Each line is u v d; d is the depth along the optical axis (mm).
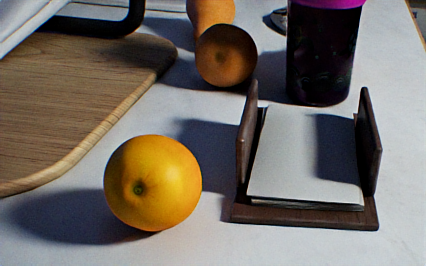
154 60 596
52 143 424
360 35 768
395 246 359
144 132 475
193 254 339
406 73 646
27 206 371
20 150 412
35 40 627
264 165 408
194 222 368
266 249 348
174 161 321
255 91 448
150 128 482
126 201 314
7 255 328
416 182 432
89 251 336
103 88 522
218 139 473
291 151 429
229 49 530
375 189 393
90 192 391
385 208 397
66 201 379
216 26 537
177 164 322
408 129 514
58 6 632
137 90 526
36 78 532
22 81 524
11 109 470
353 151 437
